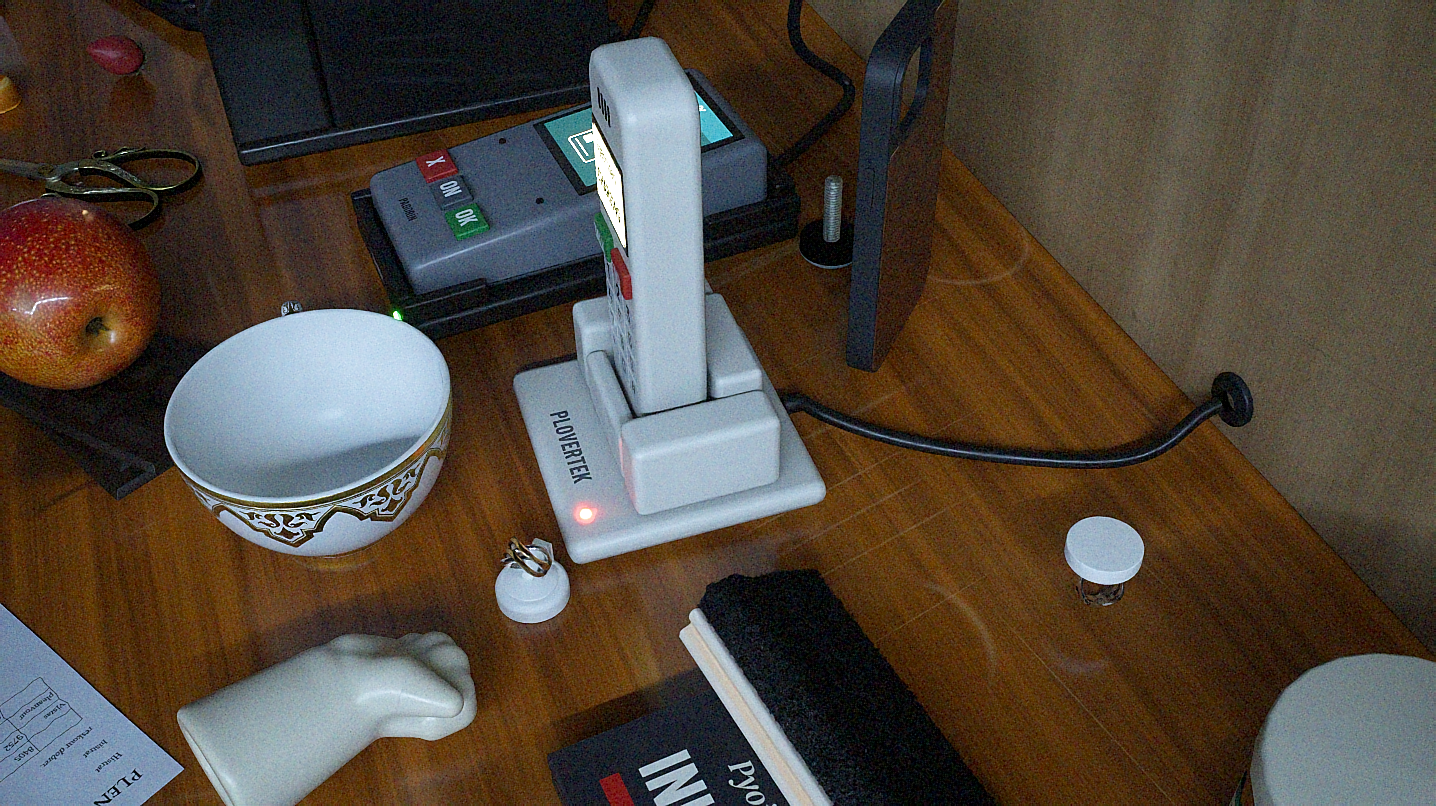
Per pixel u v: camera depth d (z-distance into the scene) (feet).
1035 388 1.899
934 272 2.087
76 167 2.291
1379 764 1.153
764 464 1.673
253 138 2.251
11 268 1.679
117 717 1.527
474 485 1.779
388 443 1.778
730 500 1.693
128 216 2.216
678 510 1.682
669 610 1.630
